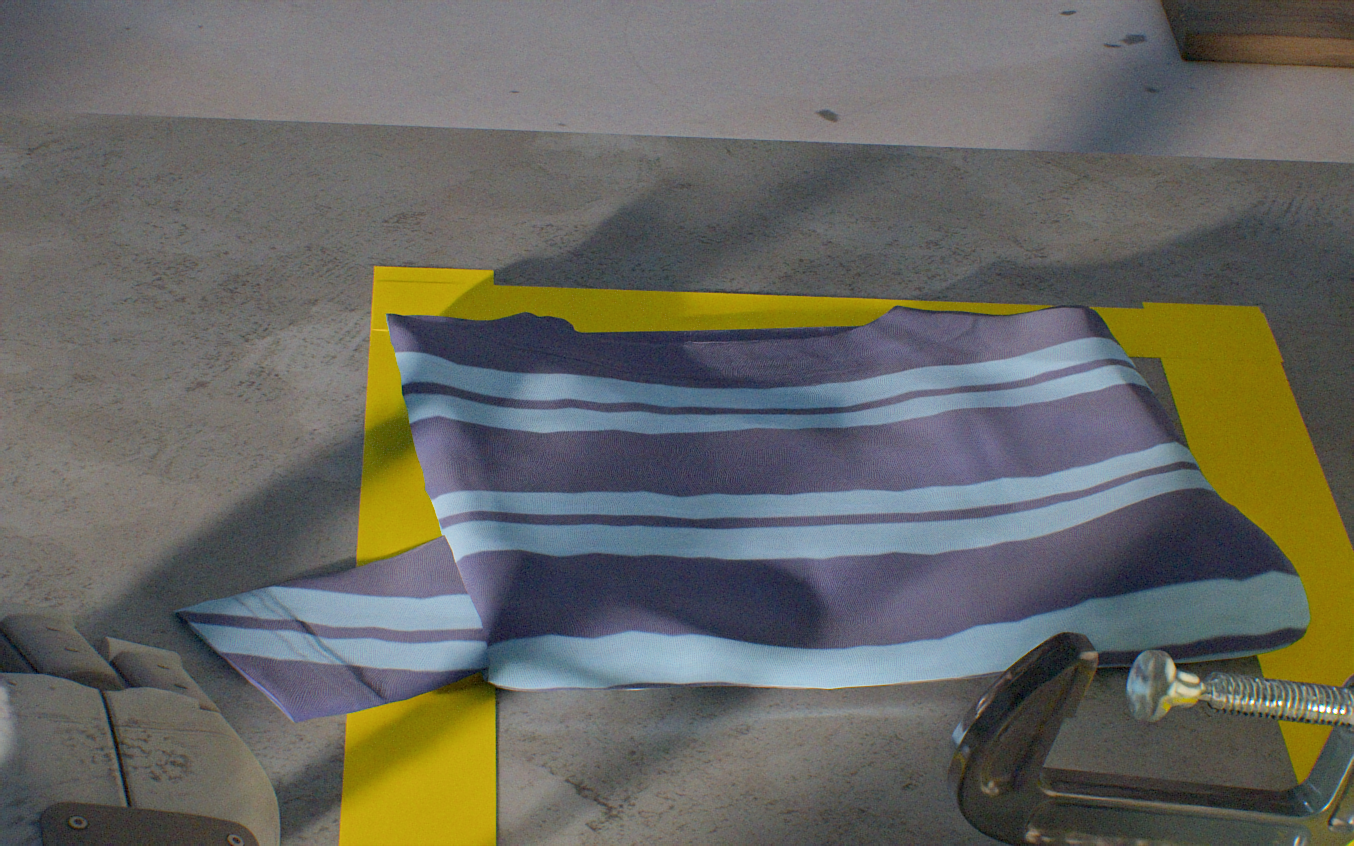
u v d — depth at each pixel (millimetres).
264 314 1046
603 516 933
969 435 980
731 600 905
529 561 908
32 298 1046
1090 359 1015
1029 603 898
